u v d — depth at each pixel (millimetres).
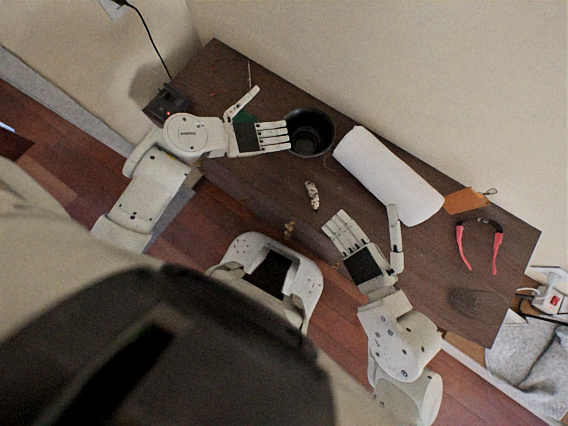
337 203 637
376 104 601
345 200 639
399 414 313
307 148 672
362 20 450
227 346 84
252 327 106
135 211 371
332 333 1284
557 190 500
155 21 676
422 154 651
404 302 356
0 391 56
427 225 623
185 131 387
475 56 390
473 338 558
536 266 757
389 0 397
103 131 729
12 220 98
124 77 695
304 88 719
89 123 679
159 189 388
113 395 151
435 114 524
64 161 1529
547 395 716
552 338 779
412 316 361
